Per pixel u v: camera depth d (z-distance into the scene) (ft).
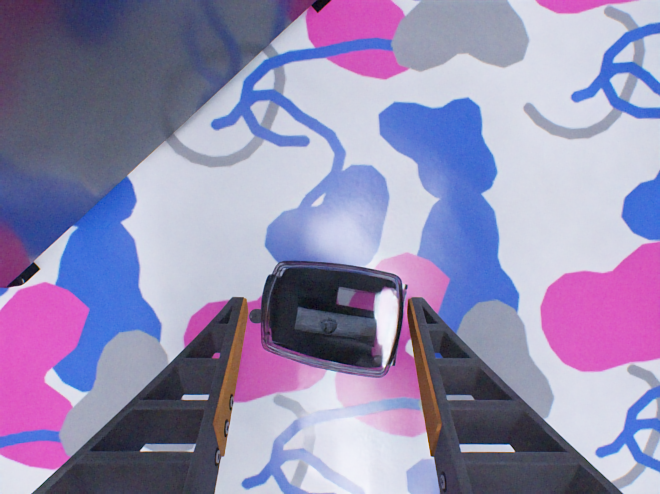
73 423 1.048
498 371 1.065
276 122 1.043
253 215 1.046
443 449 0.395
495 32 1.048
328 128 1.045
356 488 1.064
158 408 0.412
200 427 0.395
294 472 1.061
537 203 1.059
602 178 1.061
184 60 0.751
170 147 1.039
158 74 0.725
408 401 1.063
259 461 1.058
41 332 1.042
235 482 1.058
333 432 1.061
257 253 1.048
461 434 0.433
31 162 0.661
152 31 0.624
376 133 1.048
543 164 1.057
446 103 1.050
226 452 1.056
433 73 1.048
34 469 1.048
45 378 1.044
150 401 0.418
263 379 1.055
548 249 1.062
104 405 1.048
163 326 1.047
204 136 1.040
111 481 0.384
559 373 1.068
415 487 1.067
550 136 1.056
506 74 1.051
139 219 1.041
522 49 1.051
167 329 1.048
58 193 0.797
